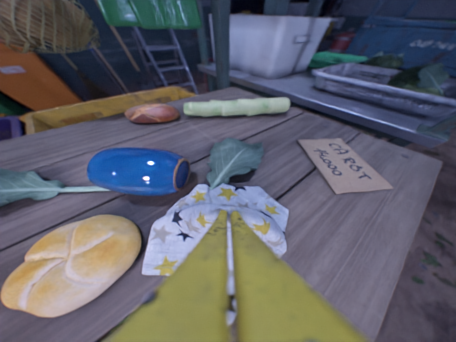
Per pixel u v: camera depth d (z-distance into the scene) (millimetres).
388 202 207
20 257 150
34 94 1260
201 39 638
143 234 168
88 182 217
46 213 183
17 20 186
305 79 616
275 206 196
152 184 152
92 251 129
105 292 133
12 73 1109
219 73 472
